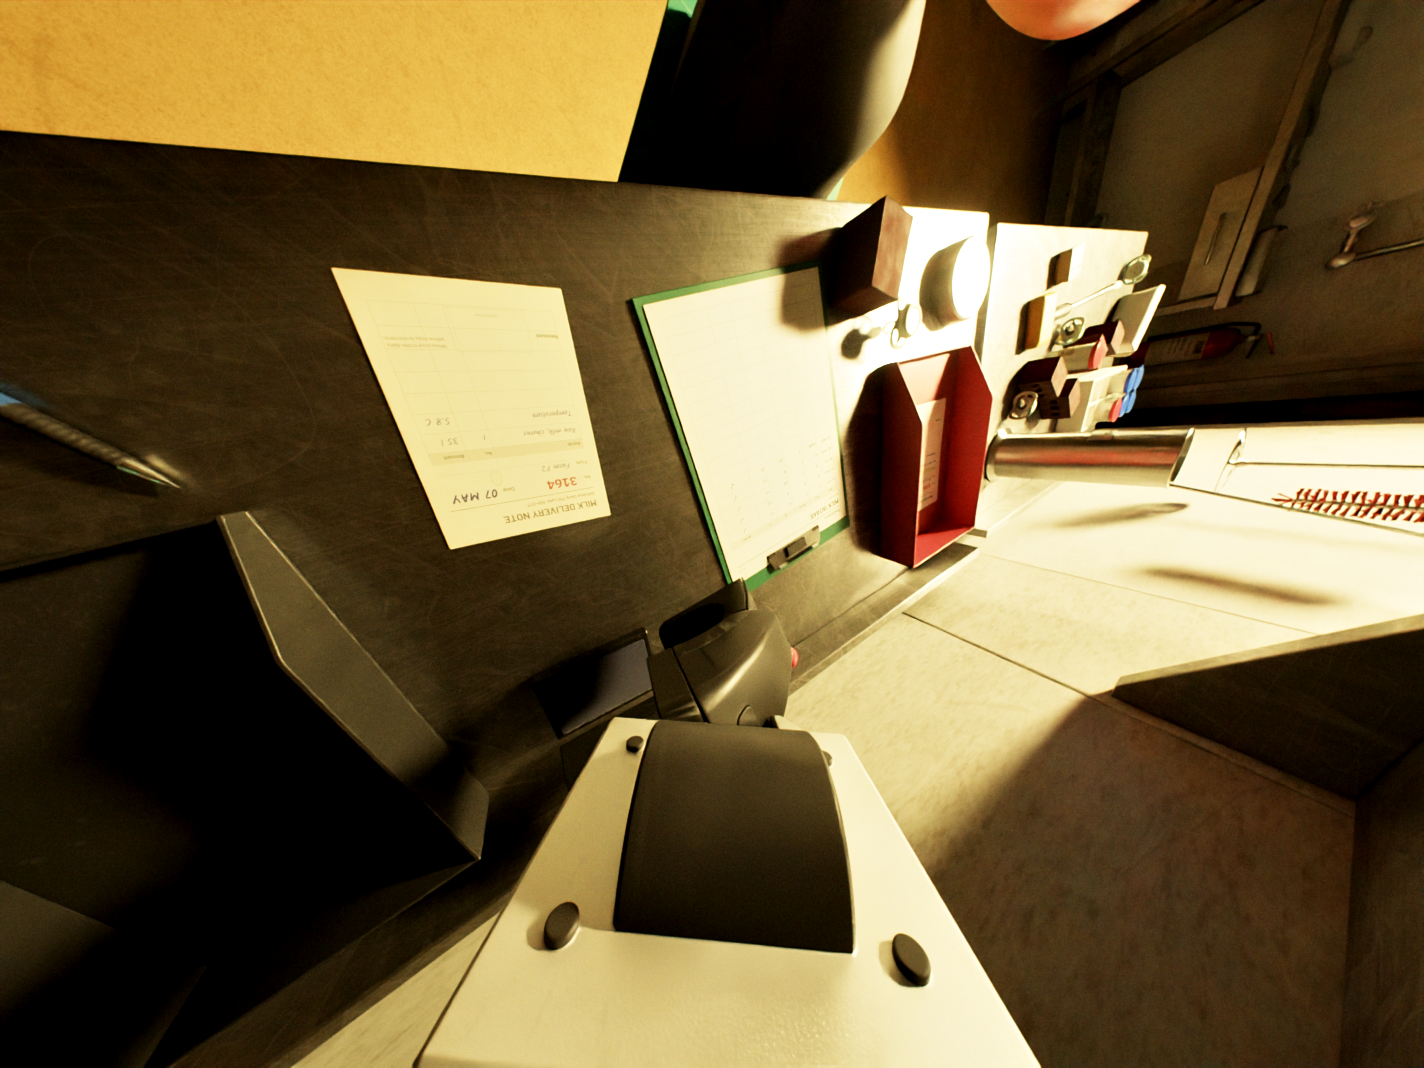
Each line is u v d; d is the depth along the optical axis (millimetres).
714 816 65
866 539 505
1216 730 328
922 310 432
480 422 229
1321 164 1425
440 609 247
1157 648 436
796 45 297
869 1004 50
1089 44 1729
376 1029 277
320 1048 274
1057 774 336
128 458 160
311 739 226
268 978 217
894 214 304
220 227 159
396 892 246
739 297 297
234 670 198
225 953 233
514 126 815
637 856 61
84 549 153
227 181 157
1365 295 1442
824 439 398
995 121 1659
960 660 483
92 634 169
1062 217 2058
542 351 236
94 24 542
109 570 167
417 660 248
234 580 189
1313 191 1456
